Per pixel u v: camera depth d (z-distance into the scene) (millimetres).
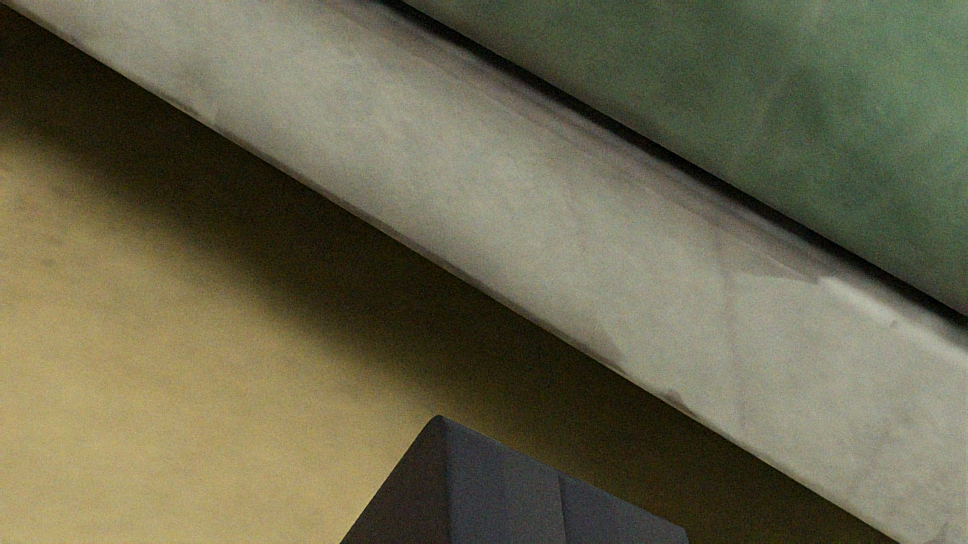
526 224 245
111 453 265
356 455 279
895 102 223
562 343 316
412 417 290
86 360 279
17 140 318
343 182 255
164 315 292
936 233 224
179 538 256
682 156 236
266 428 278
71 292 290
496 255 248
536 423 297
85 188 312
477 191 247
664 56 234
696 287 237
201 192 321
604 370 313
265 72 257
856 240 228
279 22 255
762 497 298
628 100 237
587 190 241
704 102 233
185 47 261
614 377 312
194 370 284
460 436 120
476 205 248
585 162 240
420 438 123
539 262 246
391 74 249
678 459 300
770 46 228
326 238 321
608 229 241
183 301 296
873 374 230
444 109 247
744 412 238
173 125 335
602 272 242
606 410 305
